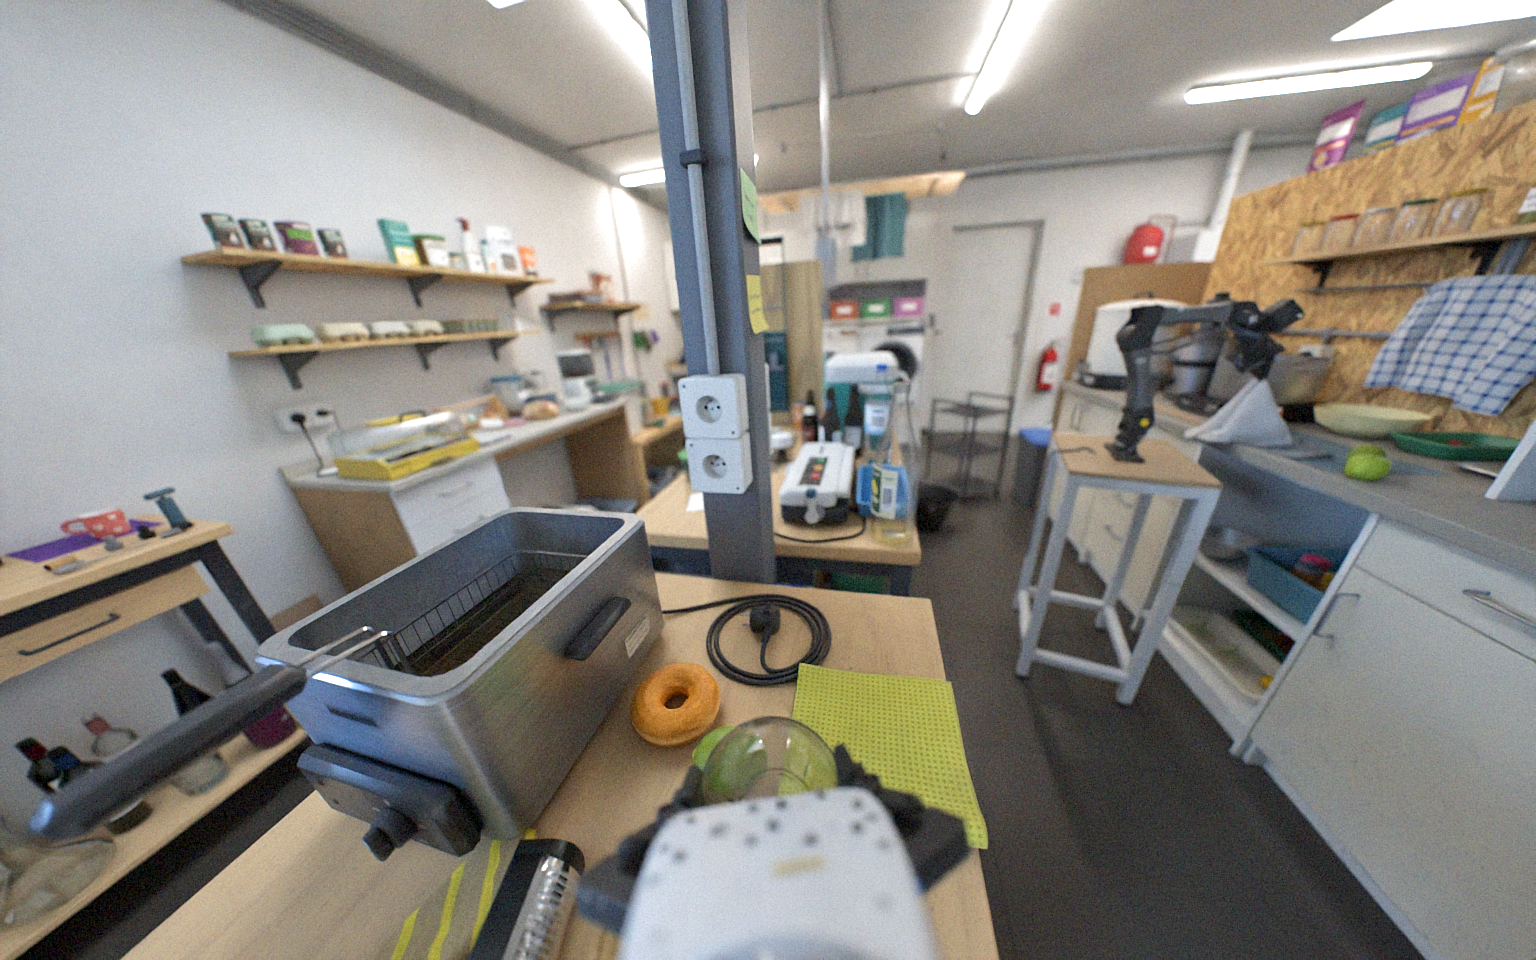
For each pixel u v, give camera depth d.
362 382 1.762
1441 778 0.749
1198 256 3.315
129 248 1.142
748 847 0.145
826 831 0.149
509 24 1.654
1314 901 0.886
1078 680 1.509
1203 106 2.663
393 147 1.815
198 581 1.060
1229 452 1.236
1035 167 3.580
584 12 1.627
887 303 3.795
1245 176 3.279
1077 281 3.855
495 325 2.172
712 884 0.128
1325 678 0.969
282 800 1.237
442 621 0.462
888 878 0.124
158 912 0.975
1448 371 1.111
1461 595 0.739
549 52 1.849
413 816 0.306
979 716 1.405
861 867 0.129
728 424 0.572
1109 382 2.061
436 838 0.313
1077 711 1.392
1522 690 0.657
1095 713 1.379
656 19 0.447
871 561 0.794
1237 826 1.037
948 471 3.598
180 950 0.286
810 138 2.983
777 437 1.251
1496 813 0.675
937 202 3.876
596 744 0.439
